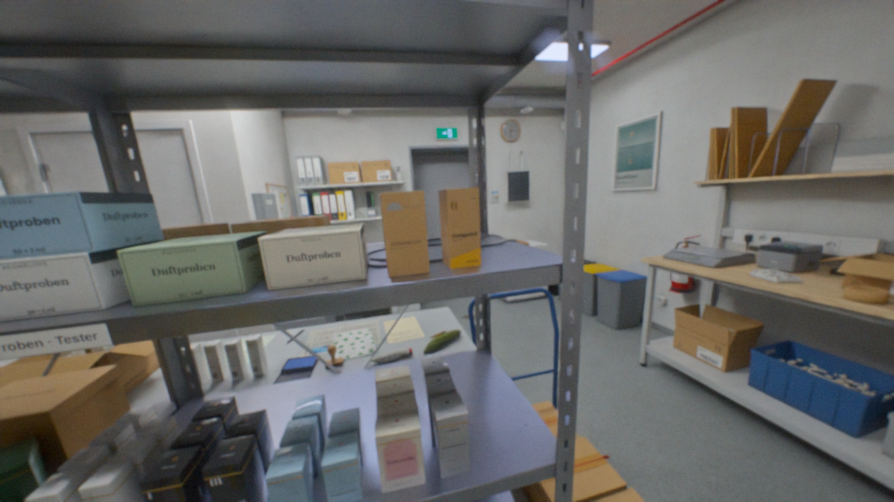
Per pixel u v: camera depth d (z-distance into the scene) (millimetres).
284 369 935
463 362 831
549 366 2312
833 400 1329
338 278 404
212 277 370
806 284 1378
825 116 1597
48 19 349
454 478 489
